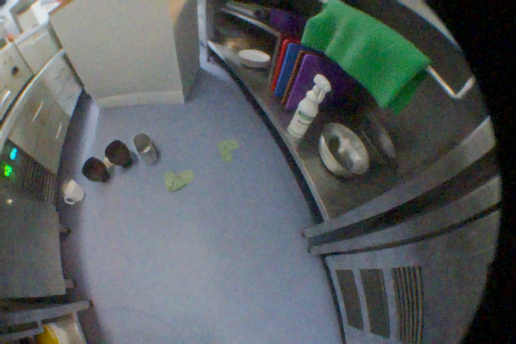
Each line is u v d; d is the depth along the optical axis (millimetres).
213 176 844
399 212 471
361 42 168
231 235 742
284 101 688
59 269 497
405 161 521
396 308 218
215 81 1148
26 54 283
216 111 1013
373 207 316
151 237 734
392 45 110
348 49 213
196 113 1006
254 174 850
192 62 992
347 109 766
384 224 480
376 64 174
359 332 352
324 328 562
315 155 623
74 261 669
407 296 192
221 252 715
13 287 225
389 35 102
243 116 999
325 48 286
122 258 693
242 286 661
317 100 459
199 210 782
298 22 487
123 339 545
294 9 695
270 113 705
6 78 216
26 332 186
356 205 545
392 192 250
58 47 546
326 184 576
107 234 731
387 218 528
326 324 569
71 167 875
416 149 429
